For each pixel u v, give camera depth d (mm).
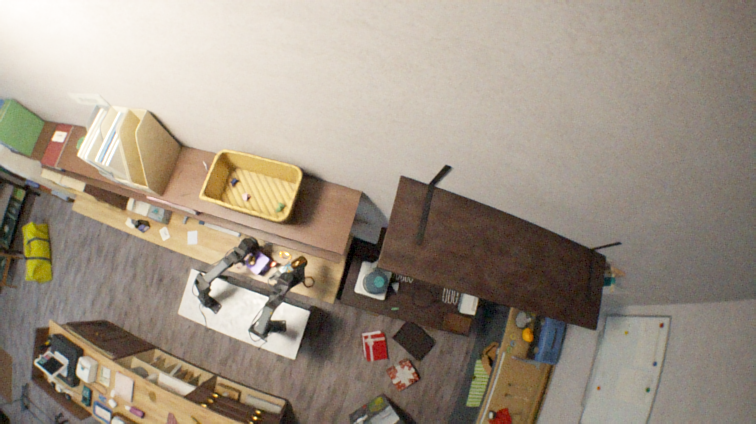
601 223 670
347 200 1129
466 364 2660
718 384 490
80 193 1669
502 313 2510
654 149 330
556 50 293
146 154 951
